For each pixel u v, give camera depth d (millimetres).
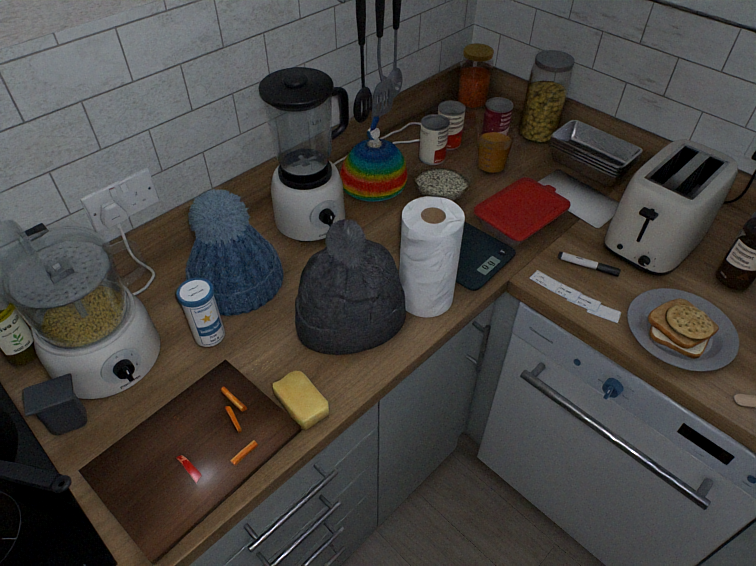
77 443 990
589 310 1199
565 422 1397
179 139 1198
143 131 1130
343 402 1047
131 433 986
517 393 1480
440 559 1723
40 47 924
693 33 1306
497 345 1485
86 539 876
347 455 1178
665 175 1290
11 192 1011
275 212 1316
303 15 1257
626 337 1151
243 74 1227
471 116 1711
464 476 1901
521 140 1631
